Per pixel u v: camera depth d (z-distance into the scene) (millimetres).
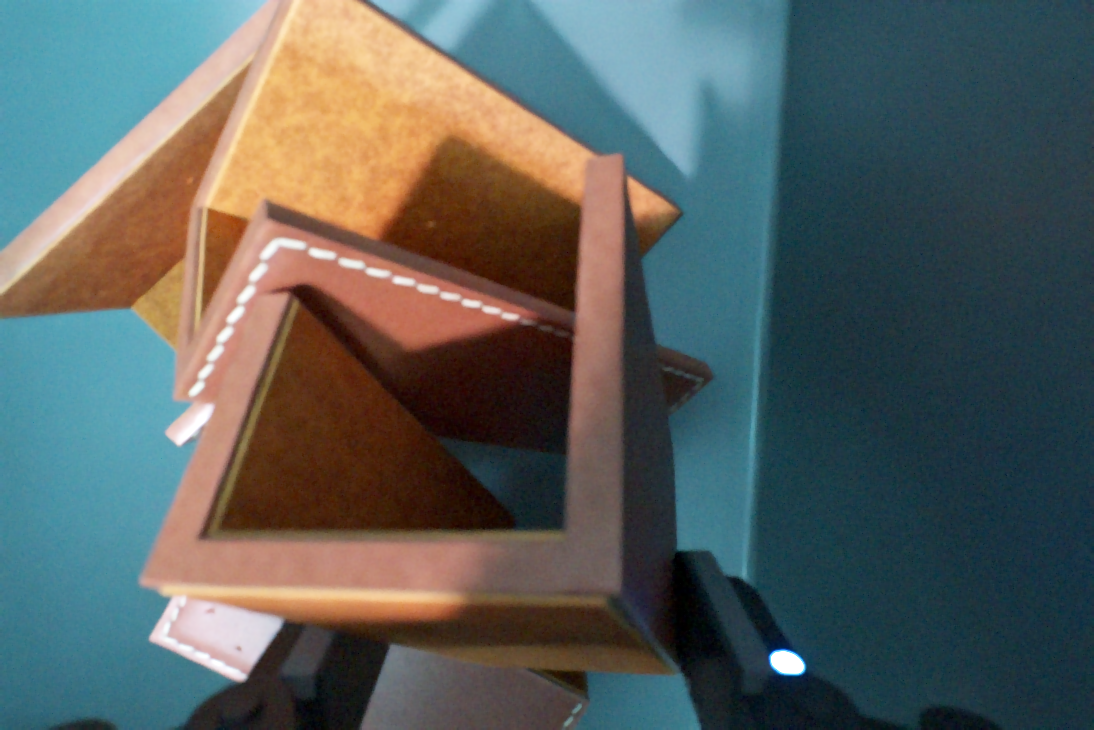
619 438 56
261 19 120
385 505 97
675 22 179
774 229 187
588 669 132
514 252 151
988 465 103
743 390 196
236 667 145
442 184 129
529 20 176
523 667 141
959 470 110
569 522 53
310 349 81
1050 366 91
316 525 80
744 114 184
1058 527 90
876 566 134
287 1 94
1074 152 88
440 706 149
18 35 167
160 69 171
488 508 144
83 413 183
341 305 87
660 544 93
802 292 170
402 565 55
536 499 196
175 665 196
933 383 117
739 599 109
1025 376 96
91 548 188
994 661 102
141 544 189
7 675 192
